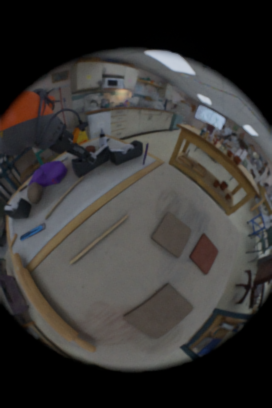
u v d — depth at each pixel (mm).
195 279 196
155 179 351
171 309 149
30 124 65
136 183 332
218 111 2011
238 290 605
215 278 190
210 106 2060
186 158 1517
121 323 131
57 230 230
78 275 184
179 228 258
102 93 1054
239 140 2219
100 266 204
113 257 218
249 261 856
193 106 2888
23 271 117
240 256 943
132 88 1081
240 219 1346
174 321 127
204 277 197
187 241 250
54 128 127
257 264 733
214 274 198
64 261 194
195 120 3589
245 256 928
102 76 582
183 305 152
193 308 144
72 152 237
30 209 242
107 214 270
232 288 669
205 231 269
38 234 212
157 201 305
